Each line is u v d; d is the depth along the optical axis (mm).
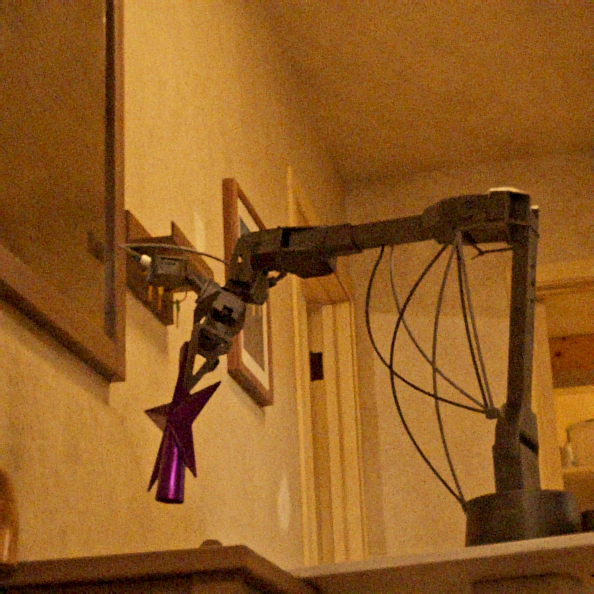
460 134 4382
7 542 1291
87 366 2006
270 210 3413
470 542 1653
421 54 3895
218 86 3006
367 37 3794
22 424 1749
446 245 1755
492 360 4394
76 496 1907
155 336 2351
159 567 1276
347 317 4477
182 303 2539
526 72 4020
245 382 2900
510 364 1710
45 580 1293
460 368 4406
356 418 4380
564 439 6488
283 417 3304
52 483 1826
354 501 4296
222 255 2879
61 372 1901
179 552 1277
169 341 2431
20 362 1764
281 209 3552
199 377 1799
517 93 4140
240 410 2890
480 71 4002
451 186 4594
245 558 1264
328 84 4035
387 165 4574
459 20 3731
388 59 3913
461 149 4485
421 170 4623
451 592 1704
